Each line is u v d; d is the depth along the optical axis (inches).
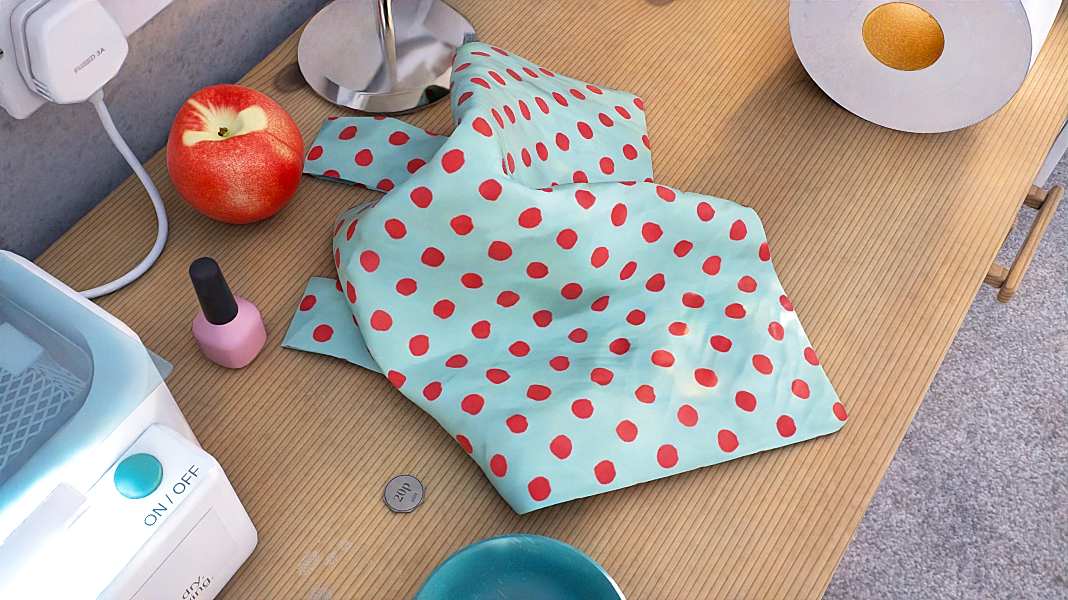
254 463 21.01
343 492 20.70
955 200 25.00
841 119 26.39
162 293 23.22
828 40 25.21
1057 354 57.15
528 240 20.60
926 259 24.03
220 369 22.19
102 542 16.11
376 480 20.85
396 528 20.30
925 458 53.62
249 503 20.54
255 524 20.31
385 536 20.21
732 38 27.95
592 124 24.59
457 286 21.29
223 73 28.19
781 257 24.00
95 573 15.84
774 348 21.99
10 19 19.67
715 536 20.31
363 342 22.39
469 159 19.91
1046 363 56.83
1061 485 52.90
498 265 20.92
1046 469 53.38
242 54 28.49
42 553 14.98
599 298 22.17
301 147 23.35
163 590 17.21
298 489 20.72
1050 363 56.83
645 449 20.40
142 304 23.06
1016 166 25.61
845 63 25.44
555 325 22.19
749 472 21.05
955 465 53.43
